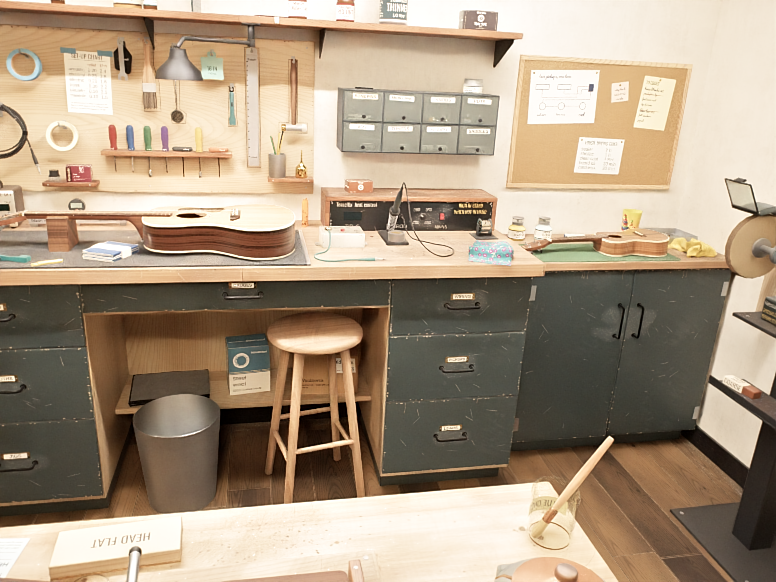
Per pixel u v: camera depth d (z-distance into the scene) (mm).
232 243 1994
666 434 2843
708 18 2630
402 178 2605
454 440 2307
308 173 2509
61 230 1981
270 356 2698
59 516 2198
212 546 882
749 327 2501
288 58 2356
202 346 2625
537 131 2637
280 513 954
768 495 2106
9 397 1979
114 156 2326
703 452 2755
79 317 1939
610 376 2604
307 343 2080
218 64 2277
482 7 2444
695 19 2621
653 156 2775
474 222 2526
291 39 2351
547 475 2558
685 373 2674
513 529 944
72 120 2285
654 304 2530
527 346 2480
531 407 2579
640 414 2700
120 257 1947
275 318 2646
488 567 869
